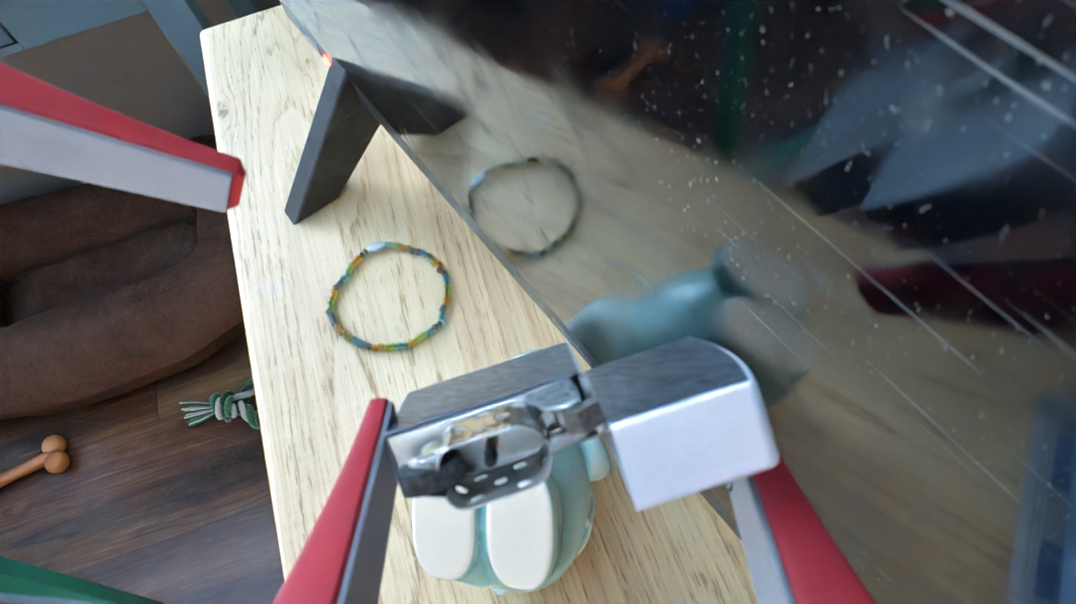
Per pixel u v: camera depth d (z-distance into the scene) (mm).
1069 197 86
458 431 148
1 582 815
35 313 1369
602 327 281
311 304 436
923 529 163
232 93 523
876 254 121
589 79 170
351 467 138
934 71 91
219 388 1325
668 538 354
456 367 407
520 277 350
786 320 159
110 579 1189
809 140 118
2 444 1321
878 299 128
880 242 118
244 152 496
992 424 122
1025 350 106
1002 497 131
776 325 164
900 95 98
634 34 143
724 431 109
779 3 106
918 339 125
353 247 451
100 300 1250
